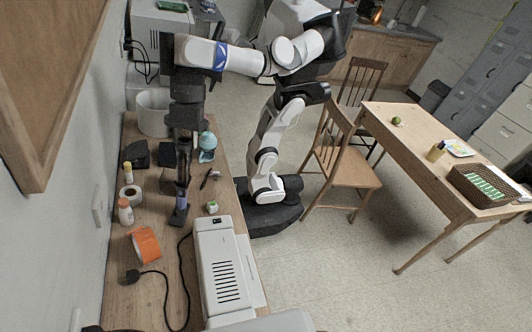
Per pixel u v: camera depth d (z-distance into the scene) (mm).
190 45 600
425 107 3896
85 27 586
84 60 544
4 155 281
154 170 1099
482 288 1921
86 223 600
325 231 2003
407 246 2063
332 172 1682
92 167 672
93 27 664
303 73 1144
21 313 314
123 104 1341
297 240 1892
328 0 1065
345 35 1091
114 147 1019
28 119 312
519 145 2620
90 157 656
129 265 802
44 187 330
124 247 838
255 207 1814
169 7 1704
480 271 2032
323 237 1959
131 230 885
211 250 808
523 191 1590
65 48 450
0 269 276
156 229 906
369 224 2149
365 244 1992
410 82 4384
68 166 494
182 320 725
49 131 372
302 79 1179
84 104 618
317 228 2009
